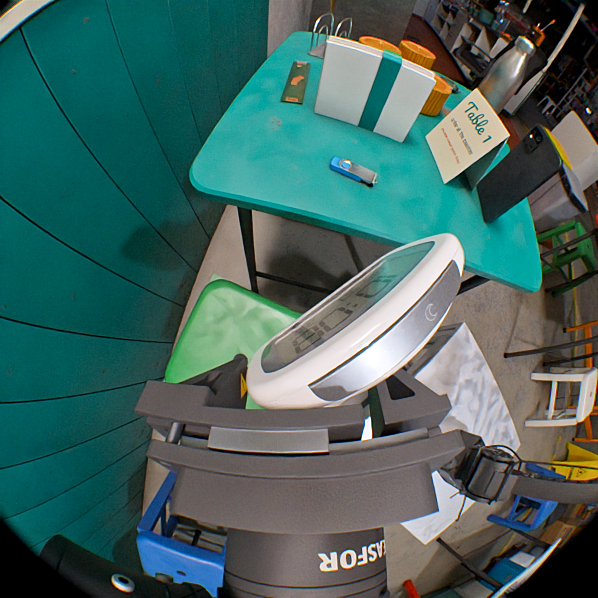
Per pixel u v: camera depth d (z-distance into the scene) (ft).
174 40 1.054
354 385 0.261
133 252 1.624
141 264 1.775
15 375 0.533
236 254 3.272
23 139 0.439
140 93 1.066
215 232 3.346
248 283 3.163
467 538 1.711
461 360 1.336
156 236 1.904
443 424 1.188
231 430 0.221
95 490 0.983
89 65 0.588
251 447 0.203
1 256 0.479
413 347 0.271
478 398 1.251
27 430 0.503
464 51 3.853
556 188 3.078
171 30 0.955
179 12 0.889
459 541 1.713
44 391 0.747
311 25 3.812
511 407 2.793
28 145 0.482
